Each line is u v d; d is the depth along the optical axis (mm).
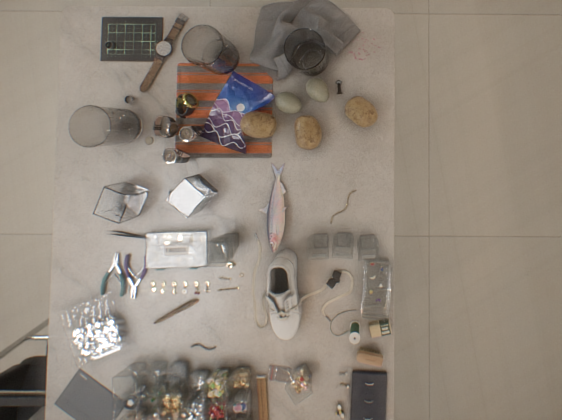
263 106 918
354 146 917
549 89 1690
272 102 921
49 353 894
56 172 912
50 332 896
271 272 852
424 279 1652
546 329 1645
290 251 890
